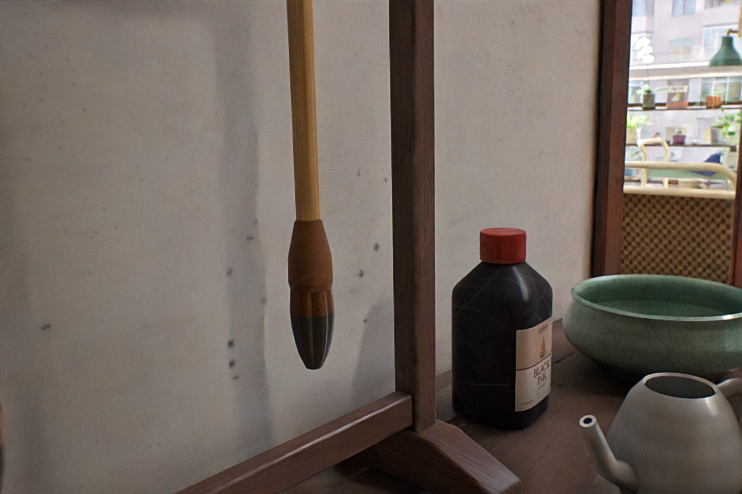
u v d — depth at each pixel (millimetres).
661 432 344
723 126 4693
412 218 368
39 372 330
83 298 341
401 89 359
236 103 394
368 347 501
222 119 388
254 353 424
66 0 320
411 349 383
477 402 466
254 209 412
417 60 353
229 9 383
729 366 492
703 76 5251
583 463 414
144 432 375
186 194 377
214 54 380
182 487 397
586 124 707
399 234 376
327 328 283
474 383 465
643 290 617
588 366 569
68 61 323
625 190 2119
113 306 353
